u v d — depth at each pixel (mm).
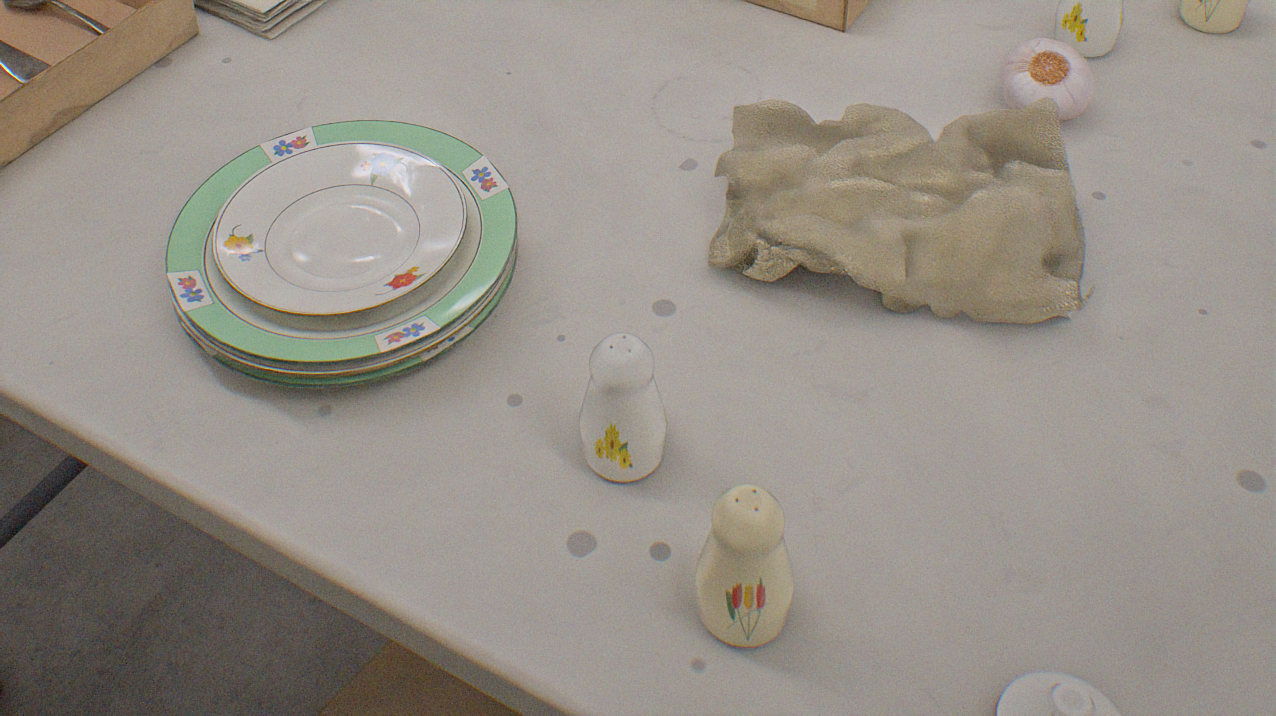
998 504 691
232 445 738
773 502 609
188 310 768
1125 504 689
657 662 630
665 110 958
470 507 701
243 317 769
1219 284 807
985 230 773
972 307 784
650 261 839
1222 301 796
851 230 800
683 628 643
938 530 681
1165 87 959
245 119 967
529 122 953
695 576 636
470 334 770
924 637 635
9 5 1089
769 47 1014
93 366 787
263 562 720
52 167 932
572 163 916
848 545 676
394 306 784
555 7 1066
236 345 746
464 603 658
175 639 1455
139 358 790
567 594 660
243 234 815
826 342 782
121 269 850
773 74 987
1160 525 678
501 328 799
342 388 767
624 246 850
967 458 715
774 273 814
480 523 693
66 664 1437
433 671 1203
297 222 835
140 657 1440
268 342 750
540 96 976
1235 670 617
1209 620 637
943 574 661
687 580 663
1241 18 1004
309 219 837
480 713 1171
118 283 840
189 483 720
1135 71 975
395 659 1214
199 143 947
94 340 803
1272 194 867
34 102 936
